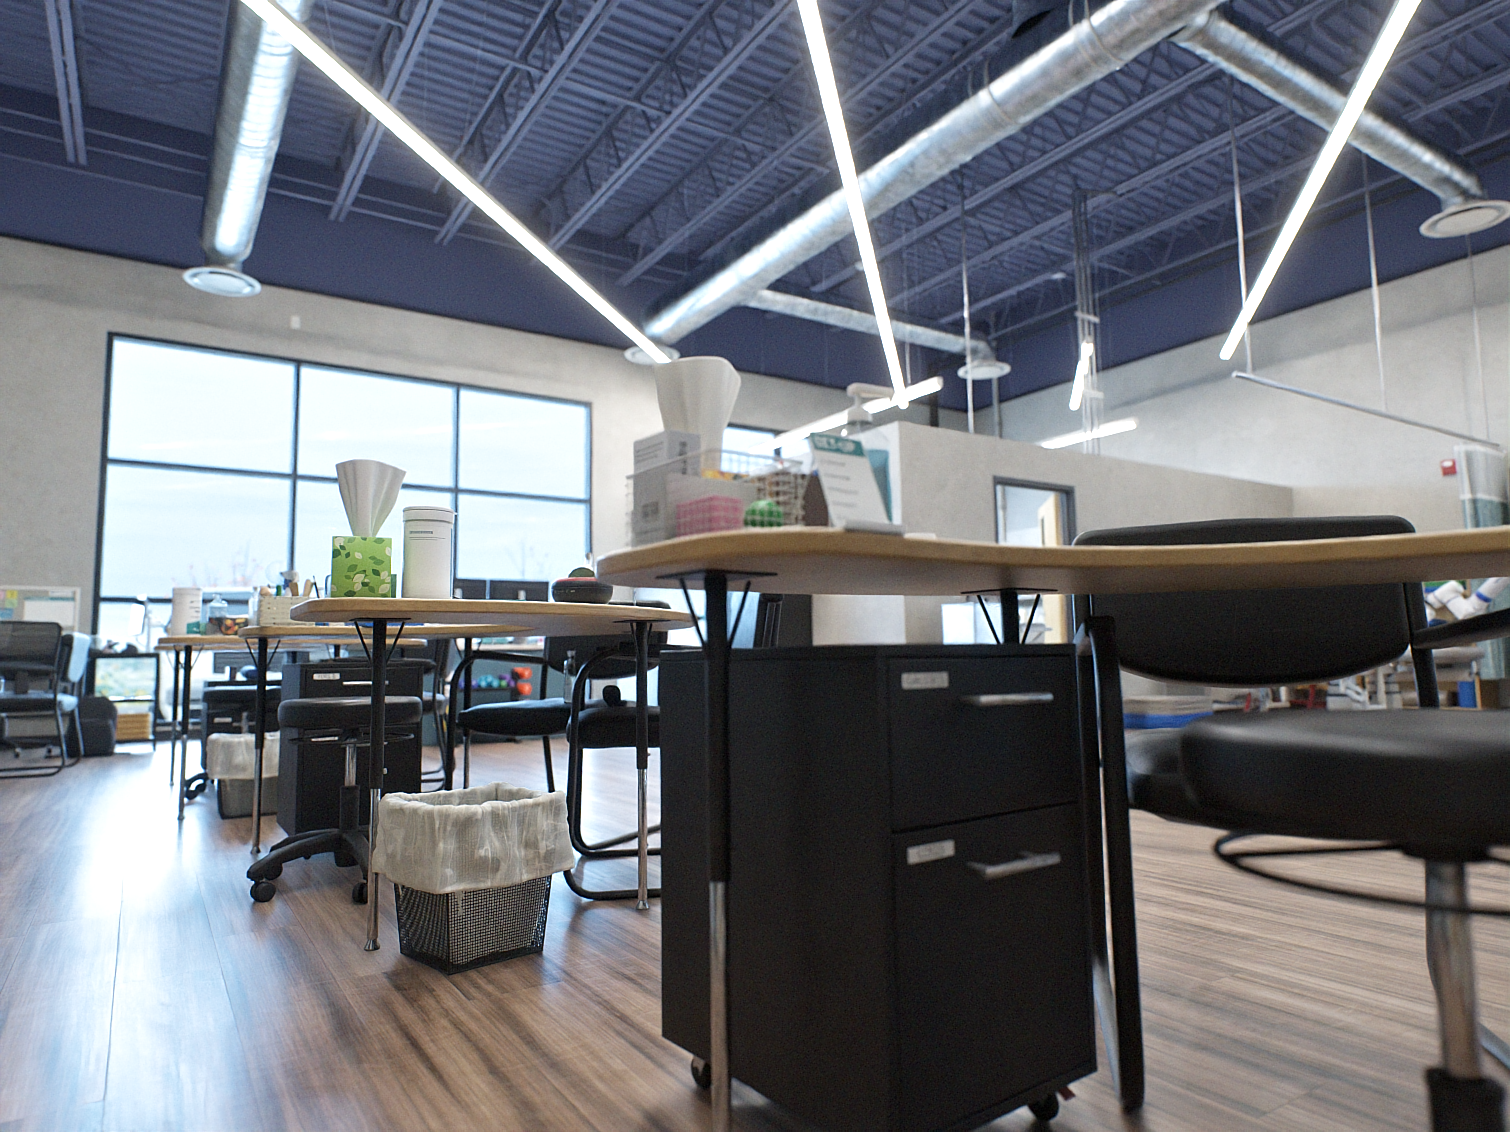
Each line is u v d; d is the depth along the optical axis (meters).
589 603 2.311
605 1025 1.570
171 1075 1.403
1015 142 9.064
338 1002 1.698
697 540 1.013
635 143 9.019
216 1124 1.249
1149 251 11.508
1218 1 4.829
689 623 2.600
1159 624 1.702
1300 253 9.982
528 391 10.206
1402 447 9.092
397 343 9.490
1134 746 1.481
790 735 1.152
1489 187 8.582
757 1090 1.170
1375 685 5.943
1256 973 1.773
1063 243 11.286
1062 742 1.232
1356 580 1.431
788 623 7.602
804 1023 1.106
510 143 7.864
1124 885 1.223
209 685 4.981
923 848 1.058
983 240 11.183
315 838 2.563
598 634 3.422
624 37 7.472
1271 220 9.620
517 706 3.187
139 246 8.341
